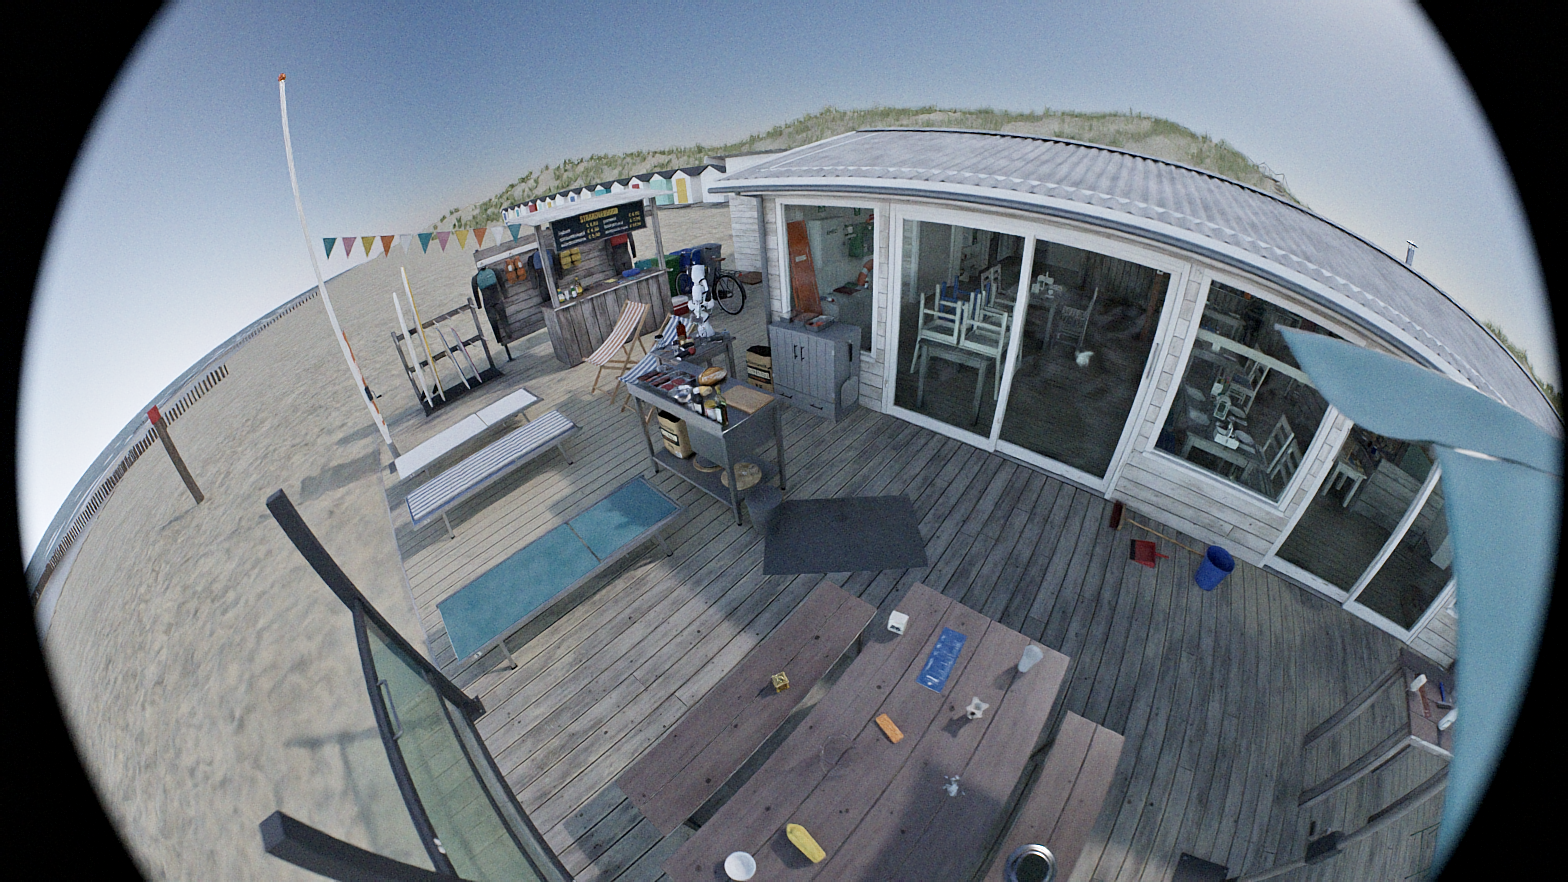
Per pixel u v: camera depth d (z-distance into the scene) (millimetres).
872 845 1117
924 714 1492
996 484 3629
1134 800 1499
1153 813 1401
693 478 3608
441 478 3525
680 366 3763
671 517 3079
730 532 3378
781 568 3071
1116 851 1311
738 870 1062
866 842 1128
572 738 2074
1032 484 3592
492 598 2500
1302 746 1252
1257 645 1960
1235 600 2303
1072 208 2242
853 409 4689
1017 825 1288
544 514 3618
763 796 1283
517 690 2289
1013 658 1631
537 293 6637
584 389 5530
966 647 1705
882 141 4433
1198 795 1372
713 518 3511
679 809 1464
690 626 2715
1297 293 1408
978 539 3156
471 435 4199
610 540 2918
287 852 242
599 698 2293
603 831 1661
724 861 1092
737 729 1765
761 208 4160
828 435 4349
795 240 4580
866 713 1521
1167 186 2500
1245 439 2668
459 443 4081
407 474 3683
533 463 4250
